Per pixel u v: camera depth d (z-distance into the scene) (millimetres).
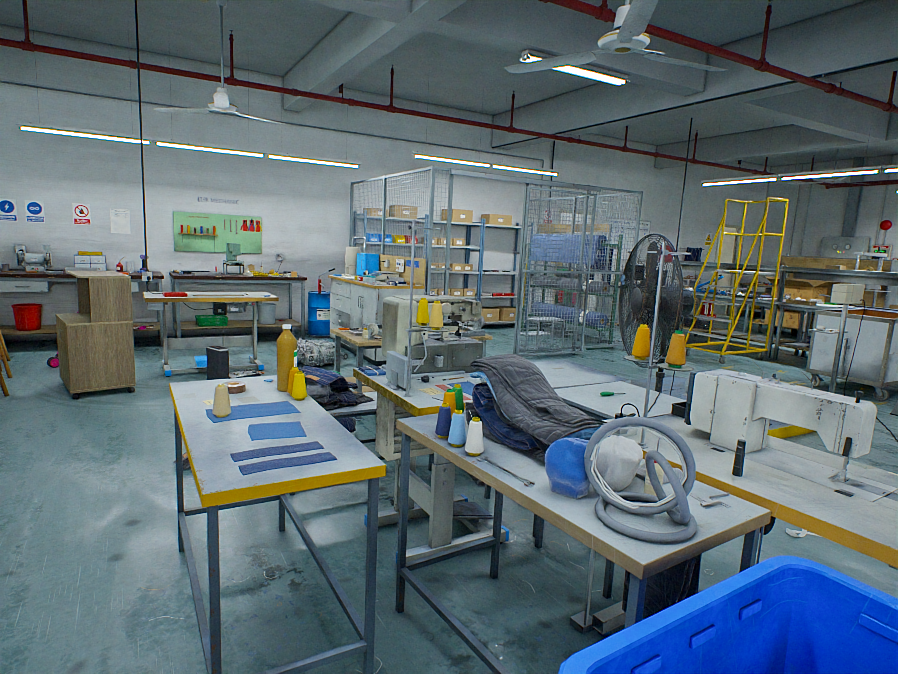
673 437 1276
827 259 9955
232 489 1399
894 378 5799
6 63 6216
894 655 998
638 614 1193
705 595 1000
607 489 1379
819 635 1099
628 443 1541
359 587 2262
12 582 2189
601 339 8387
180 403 2075
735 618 1028
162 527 2647
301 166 7937
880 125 7714
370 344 4244
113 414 4218
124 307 4655
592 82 7223
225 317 7402
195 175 7307
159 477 3181
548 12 4851
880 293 9275
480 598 2229
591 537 1263
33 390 4729
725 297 8418
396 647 1938
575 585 2346
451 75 7212
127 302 4663
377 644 1948
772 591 1093
